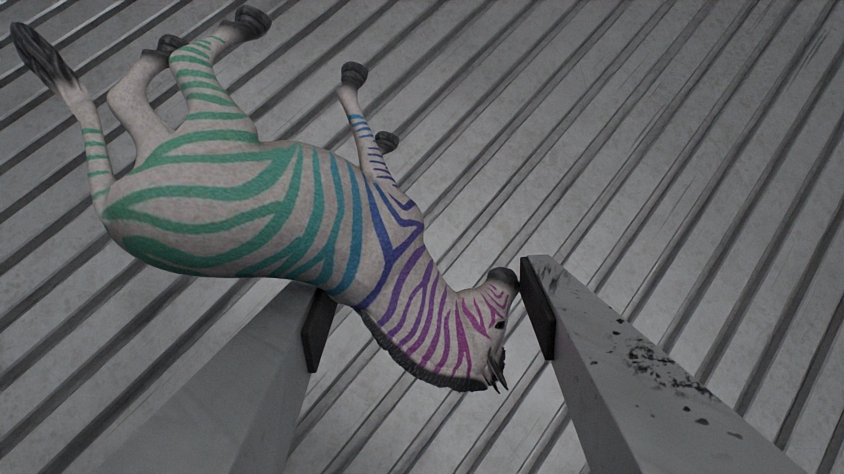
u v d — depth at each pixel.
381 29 0.427
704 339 0.353
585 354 0.087
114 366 0.309
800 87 0.449
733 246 0.382
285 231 0.091
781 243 0.390
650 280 0.378
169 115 0.377
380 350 0.328
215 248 0.084
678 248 0.379
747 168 0.411
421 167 0.395
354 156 0.380
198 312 0.326
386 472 0.302
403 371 0.325
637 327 0.351
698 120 0.424
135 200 0.077
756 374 0.357
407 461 0.316
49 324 0.315
